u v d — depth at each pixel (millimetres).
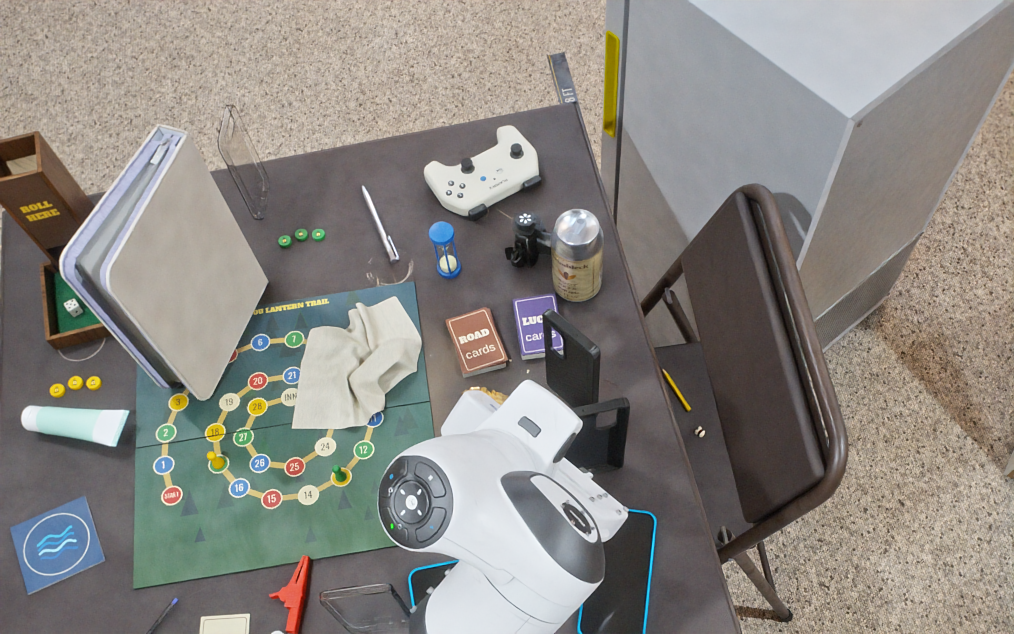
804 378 1077
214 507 1086
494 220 1241
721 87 1250
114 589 1053
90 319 1195
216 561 1059
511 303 1187
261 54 2364
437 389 1141
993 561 1763
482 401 871
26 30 2429
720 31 1182
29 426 1114
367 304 1191
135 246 925
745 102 1232
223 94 2314
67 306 1185
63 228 1169
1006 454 1850
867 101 1112
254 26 2405
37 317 1205
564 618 682
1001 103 2210
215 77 2338
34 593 1054
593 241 1079
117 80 2346
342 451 1109
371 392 1124
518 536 644
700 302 1244
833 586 1755
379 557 1056
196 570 1055
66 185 1149
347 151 1298
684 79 1301
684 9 1208
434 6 2410
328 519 1074
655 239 1658
